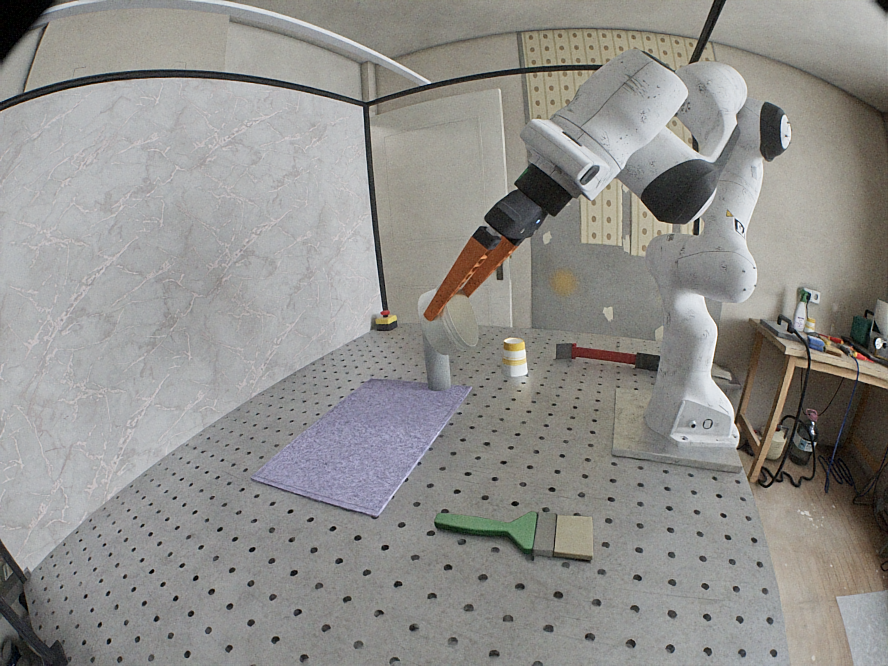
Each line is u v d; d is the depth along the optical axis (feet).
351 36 3.972
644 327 6.626
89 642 0.893
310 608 1.336
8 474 1.006
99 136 1.086
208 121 1.965
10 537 0.956
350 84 5.256
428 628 1.266
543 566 1.497
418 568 1.534
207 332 2.711
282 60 3.575
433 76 5.328
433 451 2.333
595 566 1.461
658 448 2.074
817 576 3.287
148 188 1.740
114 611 1.112
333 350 4.415
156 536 1.637
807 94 2.591
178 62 1.852
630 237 5.886
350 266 4.413
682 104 0.729
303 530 1.750
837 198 3.486
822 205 3.768
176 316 2.371
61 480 1.482
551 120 0.856
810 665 2.264
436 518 1.743
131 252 1.809
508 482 2.019
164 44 1.484
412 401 2.946
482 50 4.743
